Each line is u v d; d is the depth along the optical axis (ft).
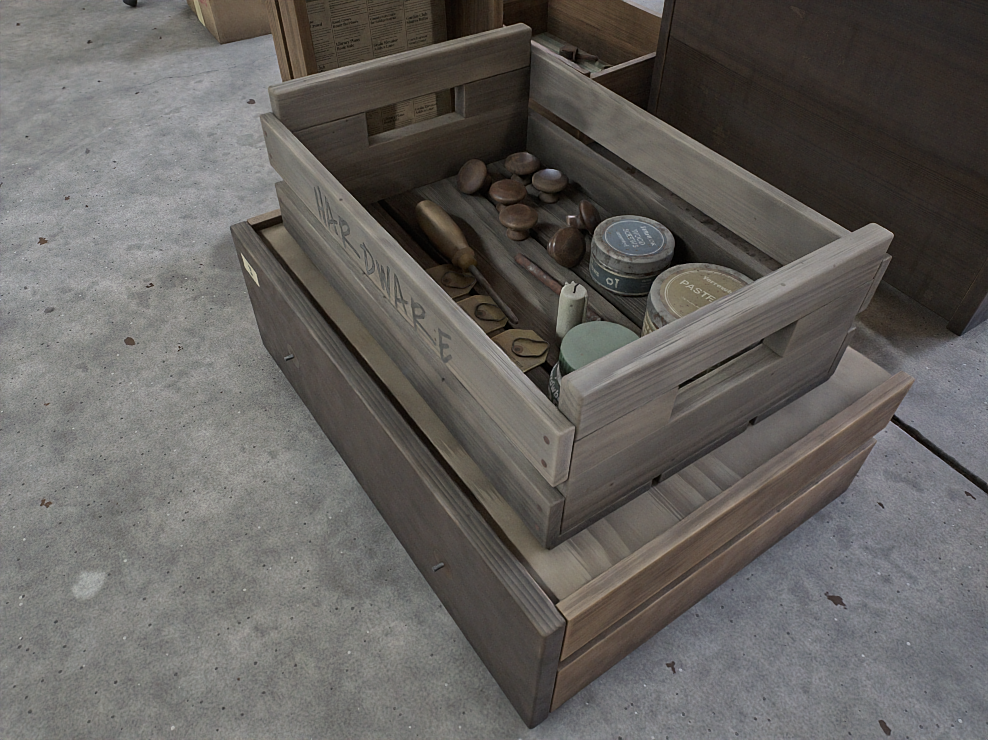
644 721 1.869
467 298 2.160
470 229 2.409
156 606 2.086
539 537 1.608
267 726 1.863
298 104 2.140
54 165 3.707
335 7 2.910
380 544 2.220
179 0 5.217
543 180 2.460
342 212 1.863
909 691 1.918
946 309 2.838
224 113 4.074
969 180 2.572
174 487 2.364
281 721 1.872
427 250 2.377
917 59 2.558
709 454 1.825
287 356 2.396
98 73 4.421
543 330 2.074
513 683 1.791
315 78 2.150
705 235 2.155
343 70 2.190
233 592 2.114
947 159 2.608
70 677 1.949
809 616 2.060
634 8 4.039
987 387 2.651
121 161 3.731
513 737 1.844
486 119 2.564
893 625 2.041
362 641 2.014
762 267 2.051
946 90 2.517
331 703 1.902
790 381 1.843
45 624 2.050
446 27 3.193
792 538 2.230
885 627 2.037
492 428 1.630
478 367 1.518
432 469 1.744
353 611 2.074
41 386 2.669
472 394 1.606
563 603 1.512
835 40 2.784
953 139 2.563
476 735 1.847
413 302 1.685
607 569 1.600
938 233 2.744
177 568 2.167
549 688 1.710
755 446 1.844
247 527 2.262
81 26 4.906
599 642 1.726
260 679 1.944
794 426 1.892
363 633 2.030
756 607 2.078
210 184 3.583
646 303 2.162
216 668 1.965
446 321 1.566
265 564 2.175
